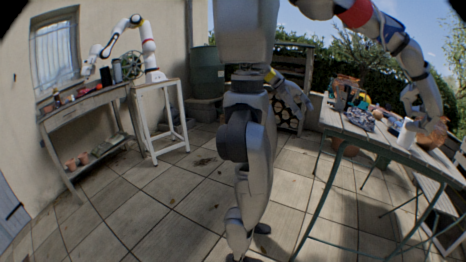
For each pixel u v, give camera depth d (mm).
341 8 132
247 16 221
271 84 550
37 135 734
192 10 1639
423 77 116
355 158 1637
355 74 1772
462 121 726
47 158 903
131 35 1225
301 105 1926
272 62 2324
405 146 270
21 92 401
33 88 541
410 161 281
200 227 963
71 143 1143
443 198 438
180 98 1318
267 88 2174
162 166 1490
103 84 979
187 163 1524
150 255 787
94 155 1229
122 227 917
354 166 1501
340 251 792
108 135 1559
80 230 833
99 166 1525
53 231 758
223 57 309
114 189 1216
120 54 1251
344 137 364
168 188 1242
